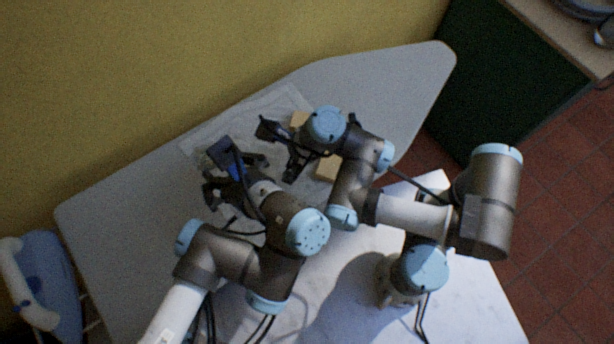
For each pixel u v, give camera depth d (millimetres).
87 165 928
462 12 1398
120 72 767
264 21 903
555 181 1906
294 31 1003
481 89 1522
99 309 816
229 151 575
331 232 974
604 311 1668
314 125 632
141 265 852
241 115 1007
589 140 2000
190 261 537
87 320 883
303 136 690
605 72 1108
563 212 1841
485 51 1406
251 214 592
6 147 744
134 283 837
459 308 908
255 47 959
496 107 1507
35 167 831
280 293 536
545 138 1998
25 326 1431
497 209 553
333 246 960
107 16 656
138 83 819
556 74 1221
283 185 932
